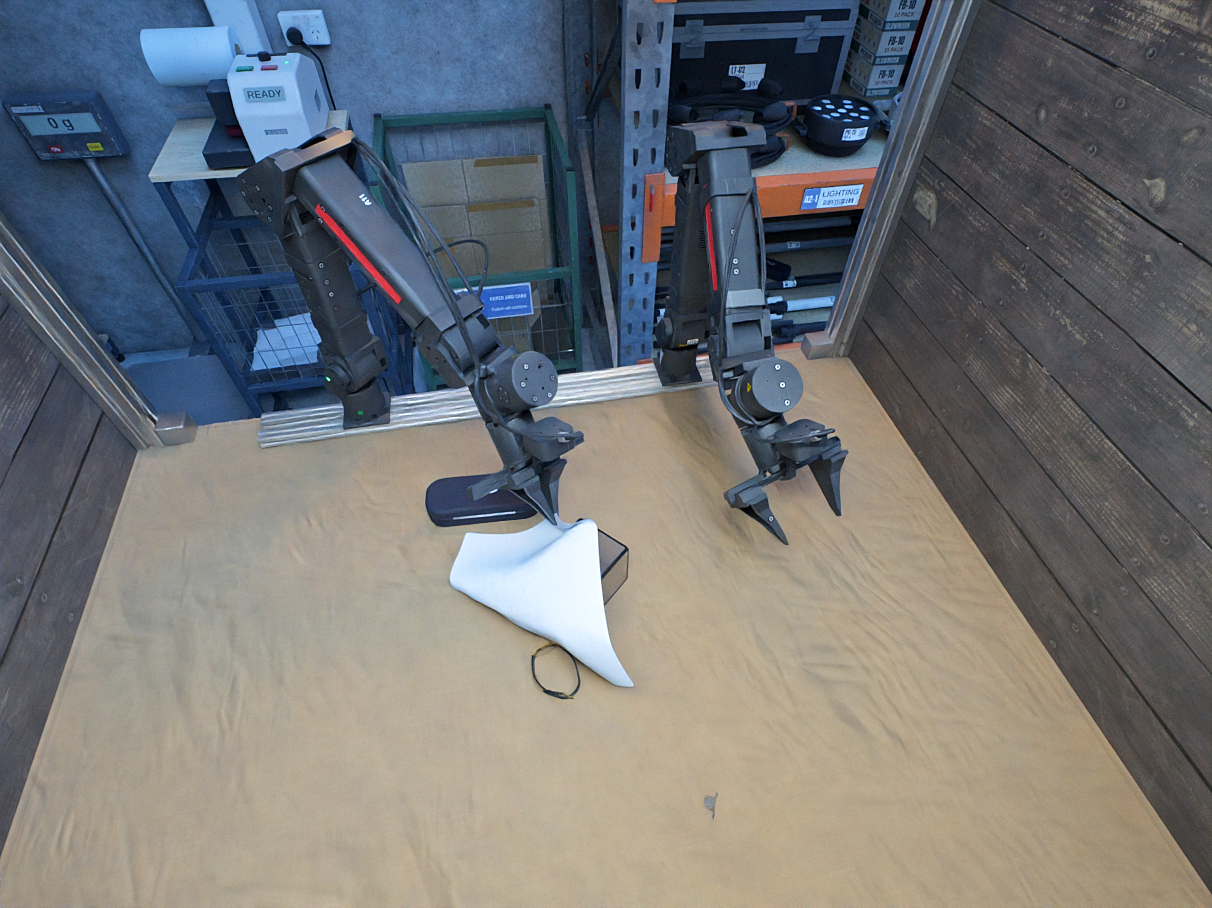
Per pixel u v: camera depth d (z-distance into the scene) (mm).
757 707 754
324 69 1891
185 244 2186
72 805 667
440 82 1982
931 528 926
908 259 955
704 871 646
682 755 717
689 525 917
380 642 790
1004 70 733
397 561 864
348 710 737
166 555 859
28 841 645
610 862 649
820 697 763
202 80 1635
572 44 1854
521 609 766
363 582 843
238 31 1687
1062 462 741
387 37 1865
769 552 892
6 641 683
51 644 744
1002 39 729
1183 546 618
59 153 1831
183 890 623
